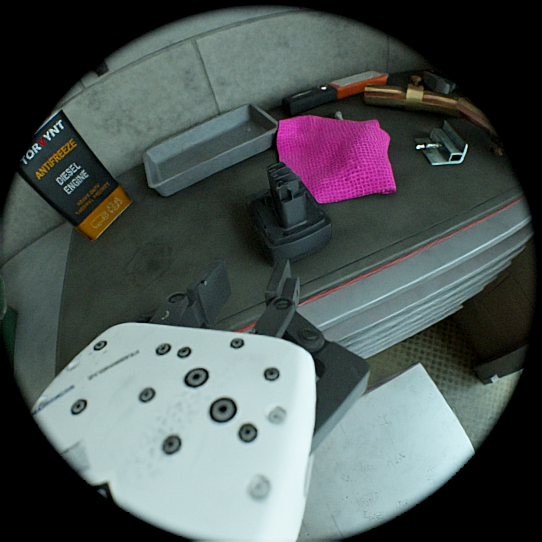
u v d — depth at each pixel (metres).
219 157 0.385
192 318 0.137
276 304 0.117
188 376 0.073
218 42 0.384
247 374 0.073
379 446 0.275
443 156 0.325
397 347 1.070
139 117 0.442
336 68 0.491
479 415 0.845
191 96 0.448
